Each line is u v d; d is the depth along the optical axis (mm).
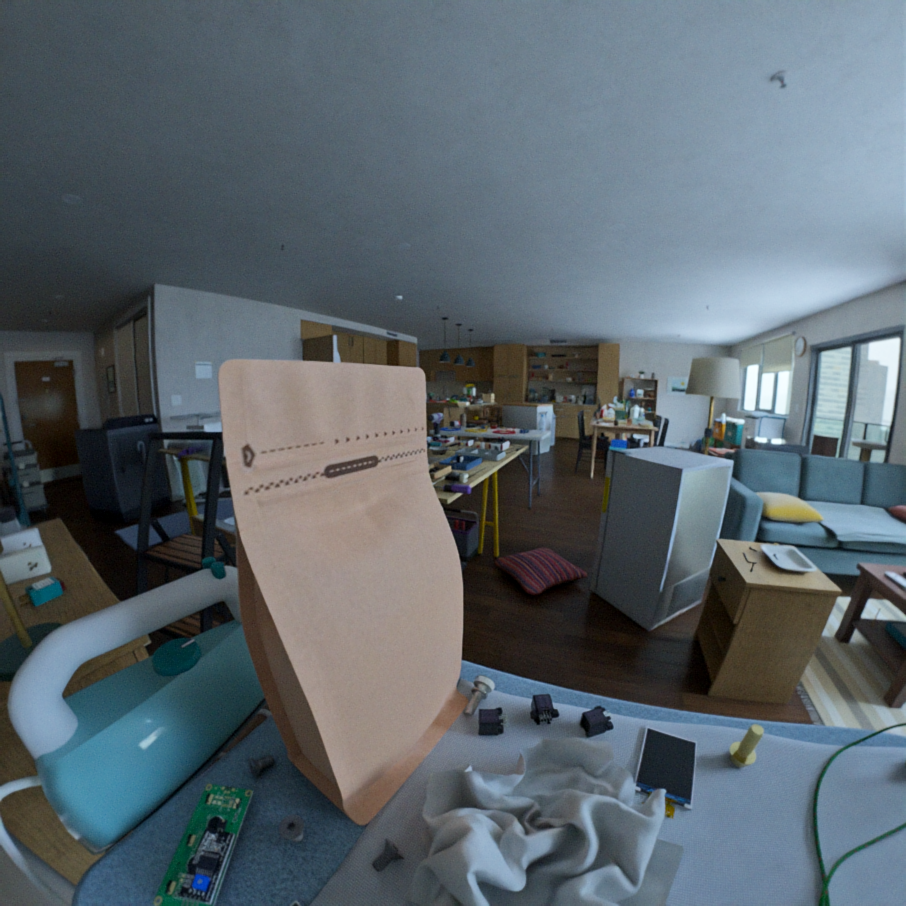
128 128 866
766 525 1657
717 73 729
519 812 155
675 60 728
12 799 176
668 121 1045
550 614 1656
